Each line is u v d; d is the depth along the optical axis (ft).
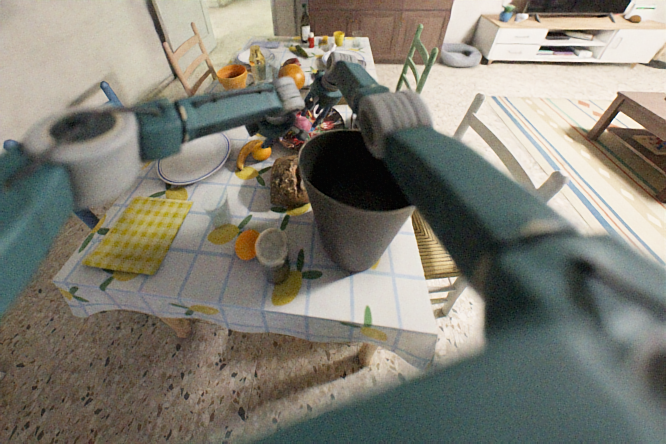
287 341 3.386
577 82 8.367
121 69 7.144
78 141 0.855
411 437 0.195
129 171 1.003
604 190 5.058
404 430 0.198
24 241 0.652
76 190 0.871
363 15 8.764
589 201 4.875
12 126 4.765
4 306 0.626
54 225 0.770
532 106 7.360
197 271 2.024
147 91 8.158
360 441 0.194
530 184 2.189
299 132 2.023
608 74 8.718
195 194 2.611
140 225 2.342
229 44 12.054
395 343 1.827
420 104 1.176
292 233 2.249
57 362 3.291
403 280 1.928
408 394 0.214
